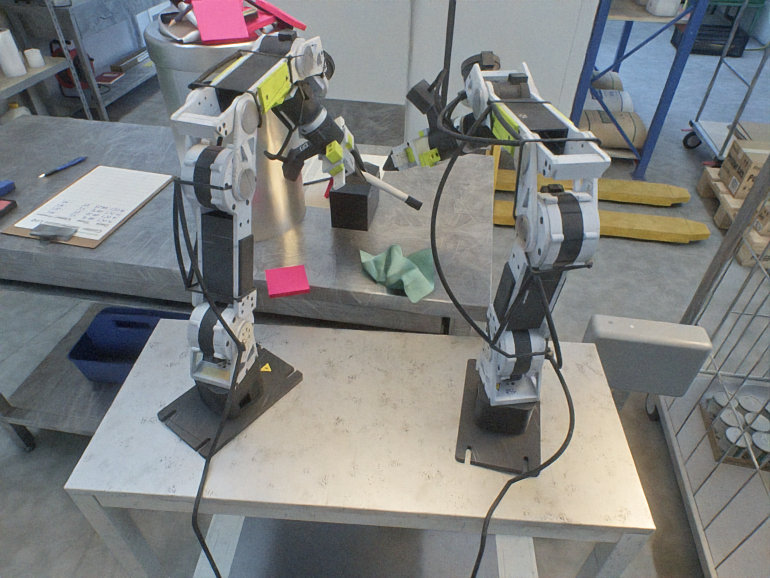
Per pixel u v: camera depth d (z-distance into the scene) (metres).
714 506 1.444
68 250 1.085
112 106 4.023
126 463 0.783
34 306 2.288
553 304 0.699
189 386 0.896
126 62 4.117
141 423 0.837
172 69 0.890
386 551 1.204
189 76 0.894
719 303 2.387
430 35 2.870
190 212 1.205
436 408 0.870
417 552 1.203
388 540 1.223
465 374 0.928
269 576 1.158
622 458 0.805
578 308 2.343
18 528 1.551
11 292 2.355
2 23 3.237
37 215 1.176
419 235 1.150
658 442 1.817
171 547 1.517
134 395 0.879
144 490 0.751
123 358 1.795
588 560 0.864
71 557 1.491
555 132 0.639
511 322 0.719
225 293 0.759
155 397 0.877
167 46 0.866
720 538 1.376
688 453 1.570
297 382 0.900
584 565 0.881
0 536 1.532
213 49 0.858
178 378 0.909
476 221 1.198
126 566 0.927
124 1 3.642
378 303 1.014
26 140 1.476
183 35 0.893
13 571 1.460
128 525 0.870
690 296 2.421
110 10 3.515
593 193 0.581
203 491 0.751
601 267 2.577
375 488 0.760
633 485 0.771
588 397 0.894
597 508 0.743
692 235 2.663
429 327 1.162
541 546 1.539
